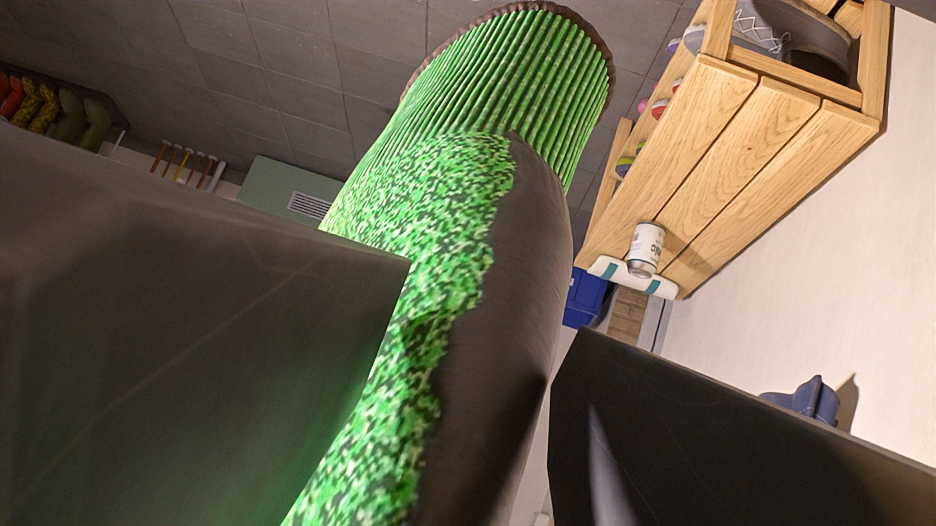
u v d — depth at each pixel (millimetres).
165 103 3059
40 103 3346
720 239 1554
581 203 2694
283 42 2300
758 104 1097
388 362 93
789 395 950
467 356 89
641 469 67
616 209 1589
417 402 84
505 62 167
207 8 2239
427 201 123
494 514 77
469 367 88
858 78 1114
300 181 3205
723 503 54
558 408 92
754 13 1201
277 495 60
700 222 1515
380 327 76
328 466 83
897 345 852
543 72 167
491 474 79
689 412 62
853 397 920
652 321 3064
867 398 883
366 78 2353
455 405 83
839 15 1201
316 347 51
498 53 171
